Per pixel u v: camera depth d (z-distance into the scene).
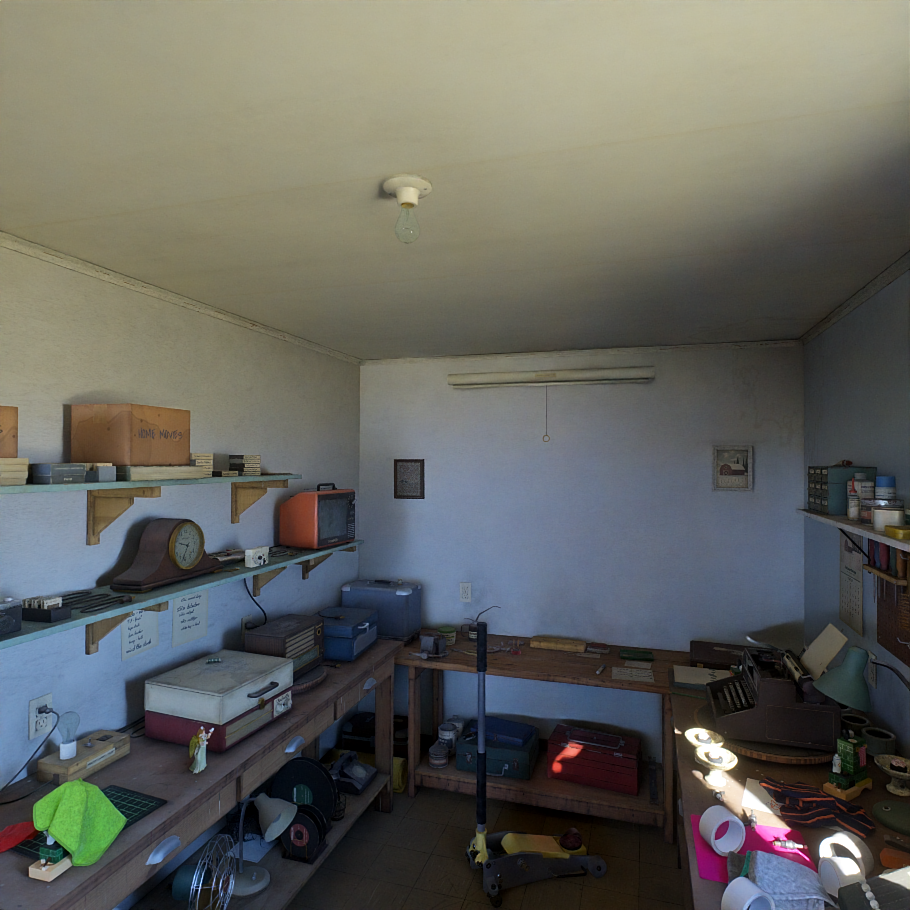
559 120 1.141
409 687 3.243
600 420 3.479
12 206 1.543
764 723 1.933
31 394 1.824
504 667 3.058
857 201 1.491
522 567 3.600
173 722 1.996
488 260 1.944
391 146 1.239
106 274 2.061
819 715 1.887
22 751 1.799
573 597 3.511
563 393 3.542
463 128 1.171
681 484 3.348
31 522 1.824
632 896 2.510
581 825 2.997
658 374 3.390
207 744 1.850
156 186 1.426
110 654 2.094
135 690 2.197
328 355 3.533
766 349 3.233
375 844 2.842
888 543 1.496
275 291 2.315
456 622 3.714
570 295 2.353
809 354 3.072
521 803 3.186
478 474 3.685
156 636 2.290
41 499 1.854
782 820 1.598
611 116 1.127
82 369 1.989
